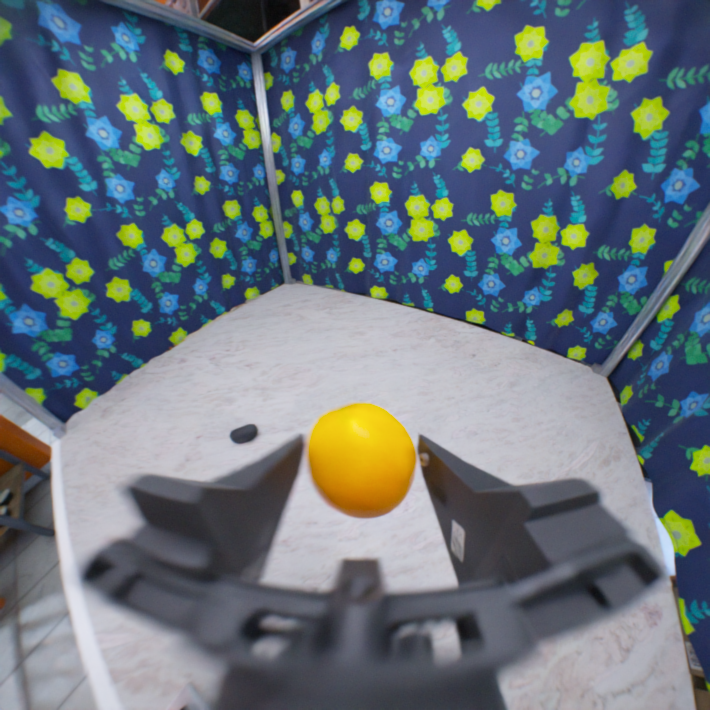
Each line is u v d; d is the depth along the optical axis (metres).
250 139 0.636
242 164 0.670
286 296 0.999
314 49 0.402
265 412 0.497
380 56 0.362
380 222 0.728
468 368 0.593
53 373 0.385
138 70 0.269
